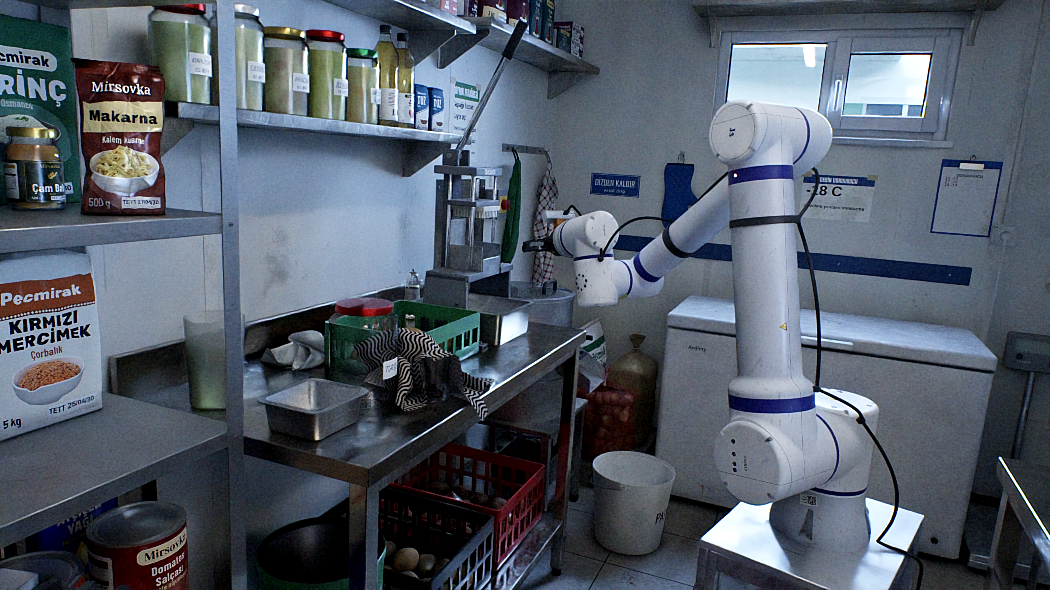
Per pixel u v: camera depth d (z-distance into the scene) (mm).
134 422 1263
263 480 1986
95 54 1385
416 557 1981
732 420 1334
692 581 2537
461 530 2167
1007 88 2929
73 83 1211
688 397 3011
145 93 1076
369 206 2285
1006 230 2970
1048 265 2970
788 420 1274
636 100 3530
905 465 2719
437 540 2288
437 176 2660
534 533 2376
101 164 1053
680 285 3589
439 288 2094
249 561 1975
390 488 2207
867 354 2729
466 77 2770
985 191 3010
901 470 2727
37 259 1171
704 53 3370
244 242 1807
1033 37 2867
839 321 3015
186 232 1113
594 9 3541
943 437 2652
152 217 1088
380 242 2369
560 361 2236
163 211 1120
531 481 2327
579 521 2916
